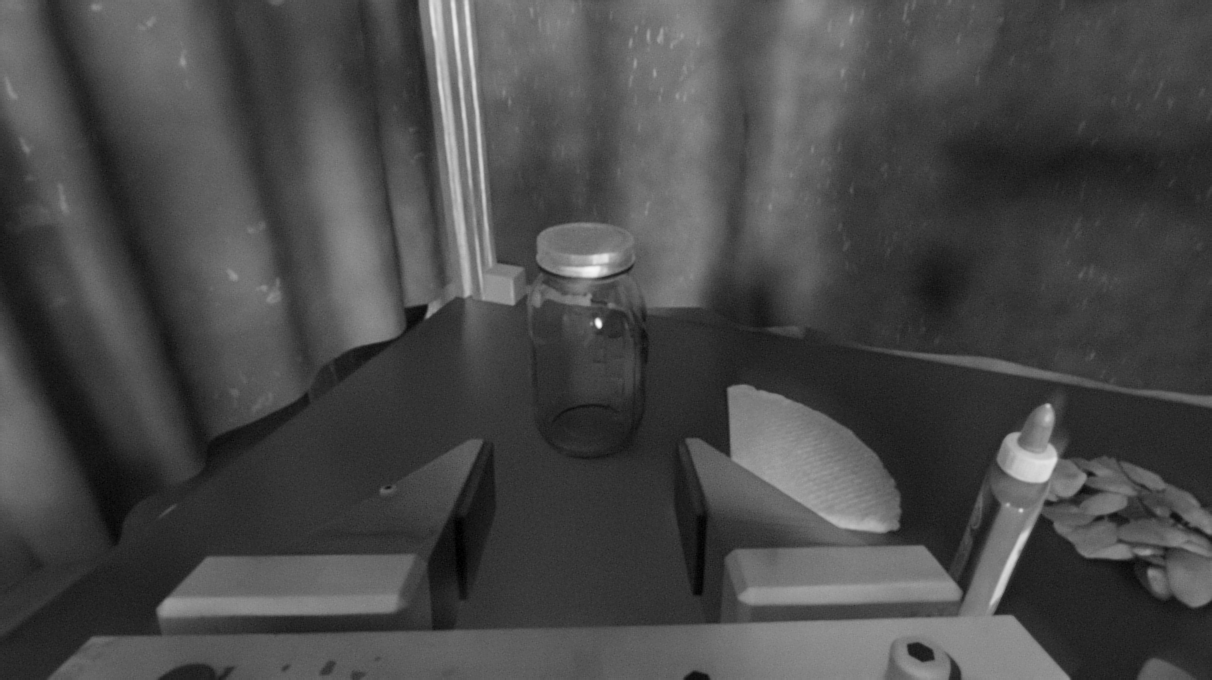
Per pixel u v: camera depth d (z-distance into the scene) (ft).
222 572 0.282
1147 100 1.763
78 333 1.328
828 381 2.091
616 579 1.371
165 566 1.362
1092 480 1.583
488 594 1.327
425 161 2.329
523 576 1.370
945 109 1.899
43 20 1.151
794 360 2.203
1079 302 2.056
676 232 2.393
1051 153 1.912
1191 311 1.958
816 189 2.171
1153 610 1.337
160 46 1.386
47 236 1.243
